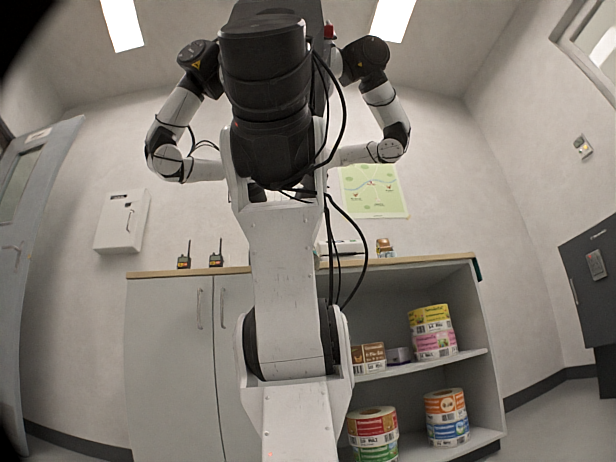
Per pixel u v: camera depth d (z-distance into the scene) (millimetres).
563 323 1508
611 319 826
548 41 1246
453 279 1218
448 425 867
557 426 824
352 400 1160
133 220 1193
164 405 651
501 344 1427
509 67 1705
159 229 1296
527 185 1798
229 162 391
